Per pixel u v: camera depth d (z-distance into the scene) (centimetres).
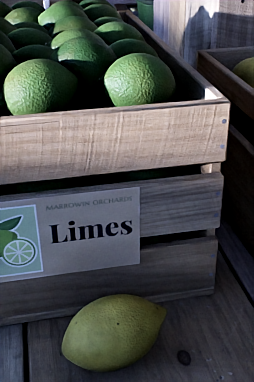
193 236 51.8
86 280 46.4
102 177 55.1
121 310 40.3
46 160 39.9
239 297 50.1
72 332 40.4
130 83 40.9
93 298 47.5
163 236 50.3
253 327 46.6
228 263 55.5
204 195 44.4
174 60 51.6
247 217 55.5
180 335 45.8
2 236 42.3
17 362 43.4
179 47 89.7
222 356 43.7
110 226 44.0
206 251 47.5
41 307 46.8
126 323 39.7
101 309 40.5
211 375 41.9
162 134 40.8
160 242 49.6
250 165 53.2
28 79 39.7
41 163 39.9
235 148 56.7
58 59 43.2
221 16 71.0
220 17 71.0
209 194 44.5
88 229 43.7
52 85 40.0
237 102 54.8
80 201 42.2
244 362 43.1
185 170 52.0
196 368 42.6
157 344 44.9
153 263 47.0
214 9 71.3
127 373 42.2
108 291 47.5
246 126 72.0
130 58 41.5
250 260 55.2
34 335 46.0
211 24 73.4
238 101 54.5
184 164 42.5
